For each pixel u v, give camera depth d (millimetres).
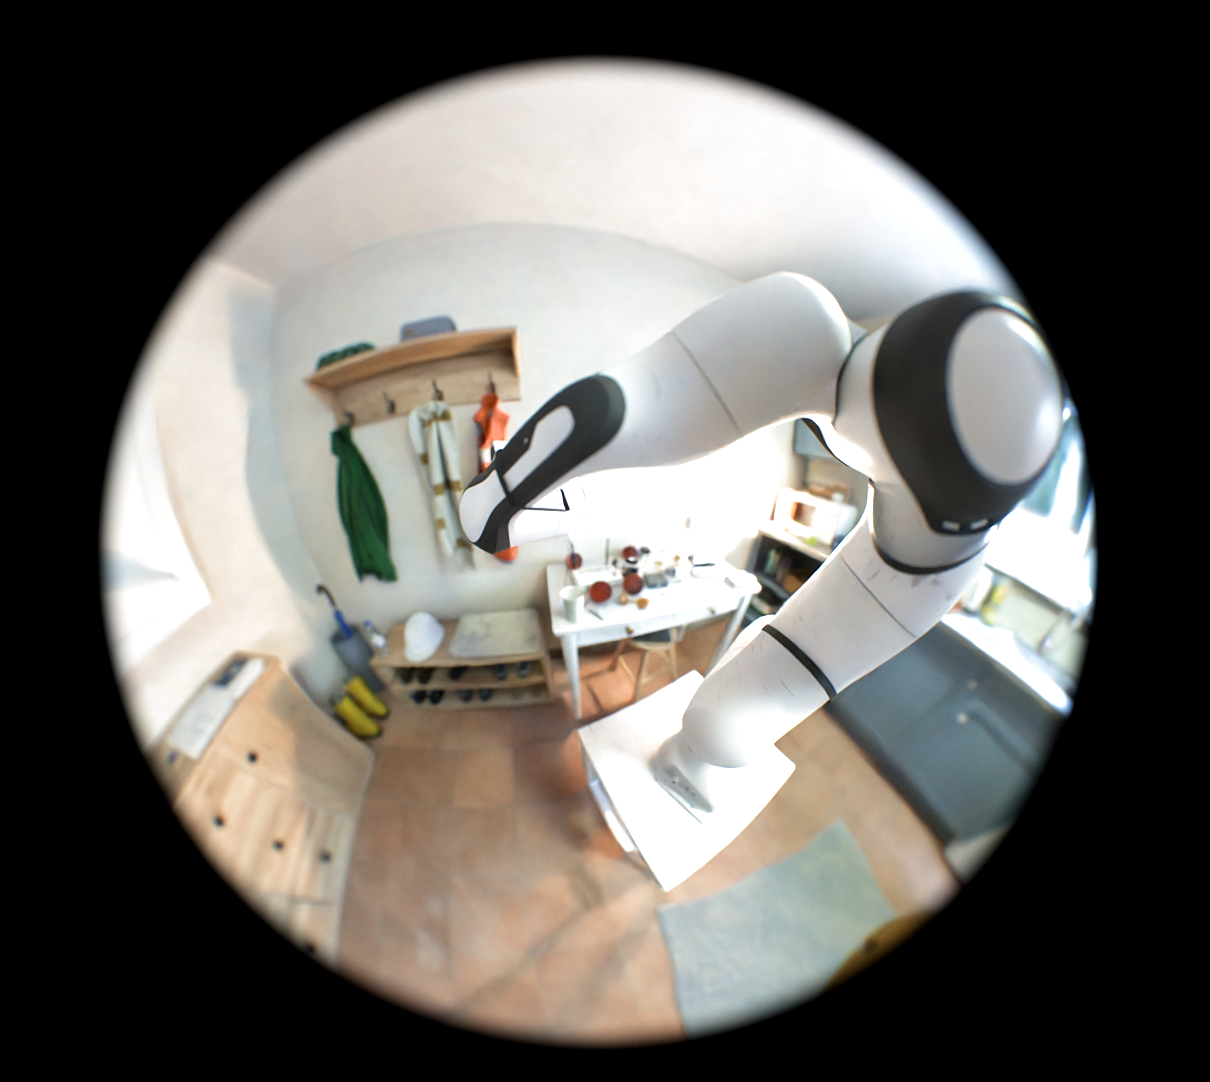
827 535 993
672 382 118
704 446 148
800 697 136
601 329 752
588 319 720
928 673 341
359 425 630
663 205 324
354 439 657
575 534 1143
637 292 687
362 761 520
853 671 108
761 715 149
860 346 55
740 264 565
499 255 482
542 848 465
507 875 344
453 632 1040
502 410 747
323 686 677
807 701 133
